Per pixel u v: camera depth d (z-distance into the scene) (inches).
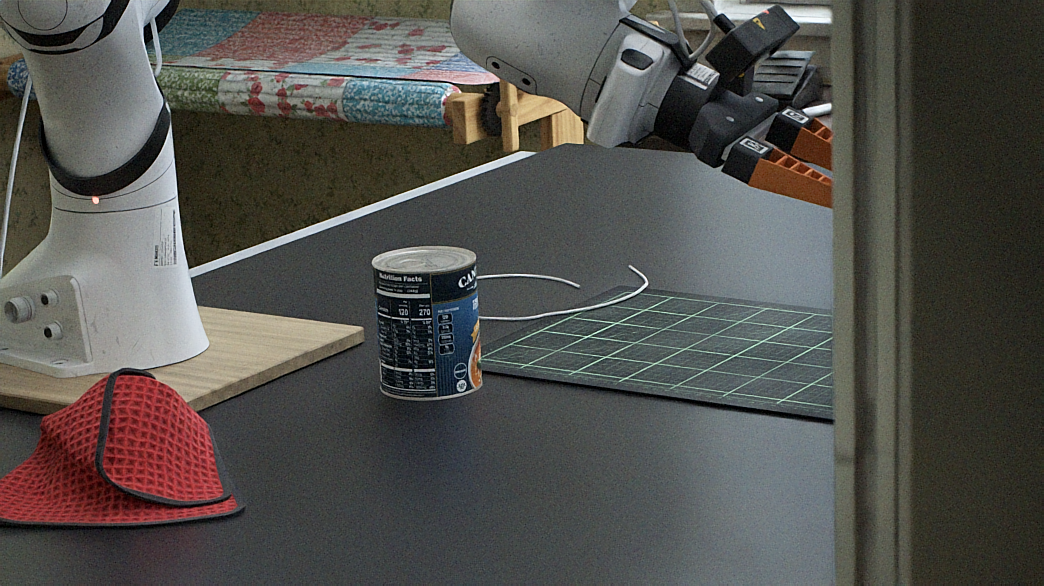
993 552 47.78
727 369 92.04
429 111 157.61
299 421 89.67
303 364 95.54
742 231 110.92
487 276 105.97
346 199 191.38
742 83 79.95
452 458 85.02
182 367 94.51
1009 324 46.76
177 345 95.03
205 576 76.32
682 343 95.36
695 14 169.94
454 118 155.07
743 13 169.29
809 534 76.63
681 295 101.50
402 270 90.21
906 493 44.63
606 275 105.41
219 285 107.52
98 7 88.14
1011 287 46.58
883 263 43.51
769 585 73.07
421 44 173.74
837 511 45.51
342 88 160.92
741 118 79.87
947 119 43.44
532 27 80.71
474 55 82.20
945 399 45.09
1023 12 45.20
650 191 118.82
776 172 78.14
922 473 44.81
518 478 82.79
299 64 172.88
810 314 97.99
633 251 108.78
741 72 78.39
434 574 75.38
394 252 92.40
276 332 98.11
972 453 46.35
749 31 78.41
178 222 95.07
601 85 79.61
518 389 91.64
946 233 44.09
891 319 43.76
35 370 95.13
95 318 93.91
